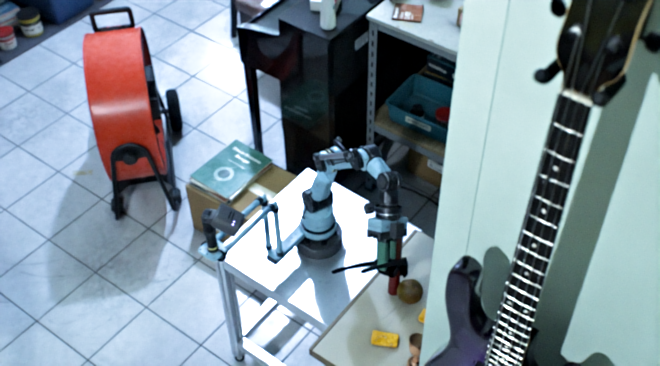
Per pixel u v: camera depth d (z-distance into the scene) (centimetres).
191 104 409.1
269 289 247.0
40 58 437.1
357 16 299.7
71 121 399.8
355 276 250.3
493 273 144.7
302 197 245.1
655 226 115.1
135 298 322.5
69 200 361.2
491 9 110.0
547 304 140.6
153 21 462.3
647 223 115.7
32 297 323.0
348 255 256.3
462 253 146.8
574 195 121.2
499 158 126.3
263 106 407.9
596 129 111.2
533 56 110.4
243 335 292.5
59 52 441.0
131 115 312.3
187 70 429.3
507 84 116.2
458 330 138.5
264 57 318.9
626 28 85.9
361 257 255.8
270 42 310.8
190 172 373.9
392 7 301.6
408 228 264.5
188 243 343.1
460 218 141.1
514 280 119.5
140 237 345.5
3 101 411.0
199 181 326.9
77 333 310.8
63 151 384.2
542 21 106.1
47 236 346.0
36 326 313.1
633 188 113.5
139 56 315.4
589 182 117.8
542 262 113.3
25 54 439.7
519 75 113.9
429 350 174.7
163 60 435.7
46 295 323.7
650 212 114.2
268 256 244.7
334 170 222.0
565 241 128.3
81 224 350.9
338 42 297.2
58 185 368.0
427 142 324.7
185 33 453.7
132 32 326.3
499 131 122.8
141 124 314.2
